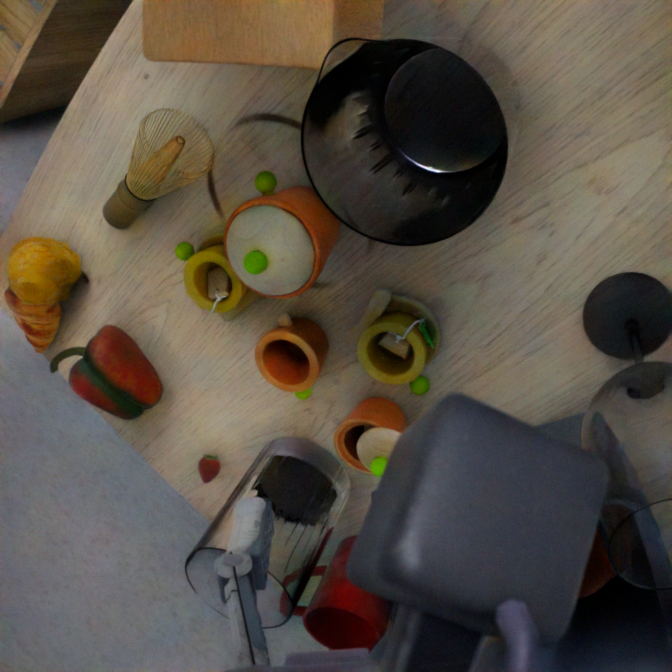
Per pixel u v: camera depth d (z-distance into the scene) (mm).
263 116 439
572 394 457
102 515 713
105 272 559
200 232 503
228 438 601
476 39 367
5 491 641
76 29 883
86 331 603
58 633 586
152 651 648
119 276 555
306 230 394
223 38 312
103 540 694
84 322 599
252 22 303
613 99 354
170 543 756
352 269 473
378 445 468
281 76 421
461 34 368
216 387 575
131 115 475
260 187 398
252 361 546
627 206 381
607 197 384
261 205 396
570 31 344
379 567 61
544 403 468
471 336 464
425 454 66
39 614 585
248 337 536
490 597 59
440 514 62
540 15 346
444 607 60
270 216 391
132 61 452
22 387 734
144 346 584
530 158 390
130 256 540
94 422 783
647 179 369
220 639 718
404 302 457
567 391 457
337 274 479
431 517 62
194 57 323
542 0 341
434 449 66
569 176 387
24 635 558
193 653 681
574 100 363
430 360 471
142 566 709
